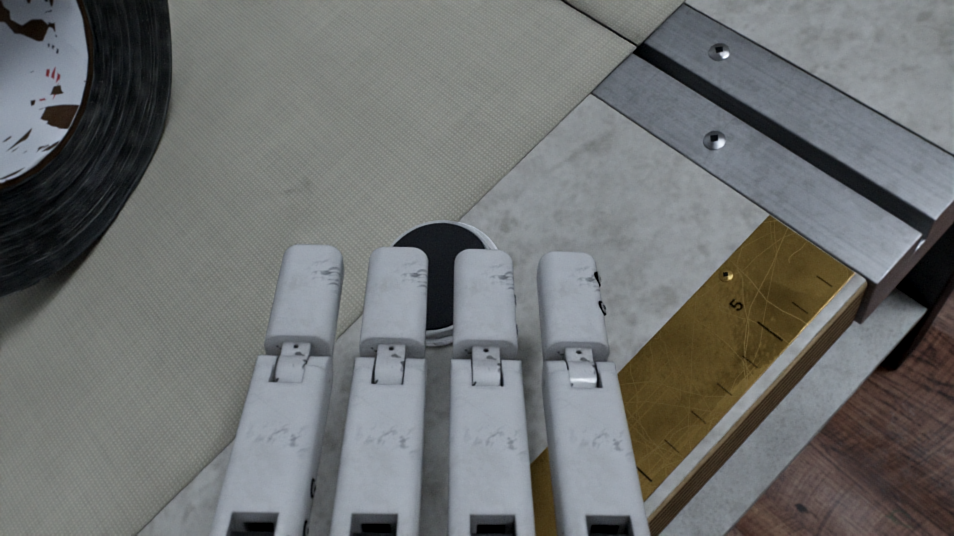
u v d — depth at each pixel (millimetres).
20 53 272
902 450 1037
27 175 250
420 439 152
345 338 245
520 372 168
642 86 255
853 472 1041
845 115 234
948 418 1039
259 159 281
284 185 273
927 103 229
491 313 177
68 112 261
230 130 290
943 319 1091
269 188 274
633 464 150
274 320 173
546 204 246
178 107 302
